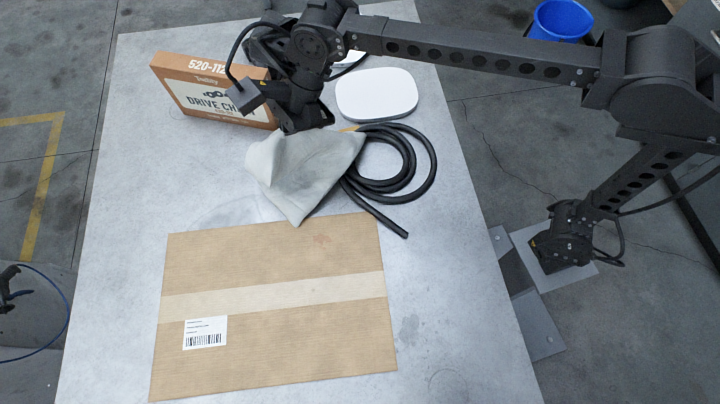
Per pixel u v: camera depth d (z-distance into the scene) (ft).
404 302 2.285
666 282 5.068
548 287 2.741
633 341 4.760
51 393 3.781
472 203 2.560
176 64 2.456
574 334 4.806
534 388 2.076
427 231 2.479
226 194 2.624
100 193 2.646
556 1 6.239
